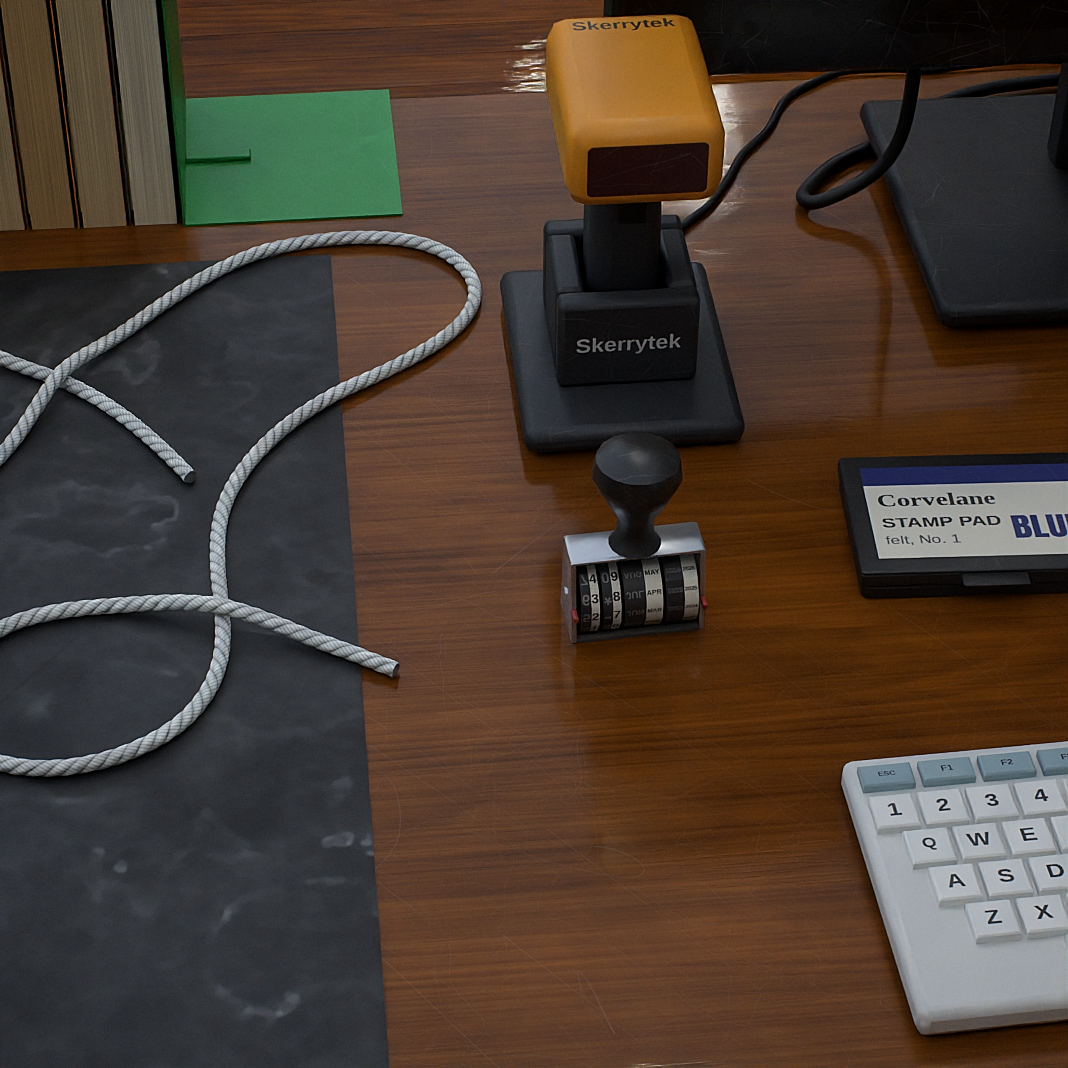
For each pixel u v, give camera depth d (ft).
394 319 4.196
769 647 3.629
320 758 3.458
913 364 4.116
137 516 3.823
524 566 3.752
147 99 4.237
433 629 3.652
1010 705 3.547
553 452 3.942
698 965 3.204
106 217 4.373
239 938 3.227
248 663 3.593
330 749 3.471
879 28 4.026
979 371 4.104
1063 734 3.506
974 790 3.337
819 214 4.428
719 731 3.506
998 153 4.463
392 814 3.389
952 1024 3.100
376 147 4.567
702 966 3.203
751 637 3.644
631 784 3.432
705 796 3.417
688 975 3.193
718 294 4.253
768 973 3.196
